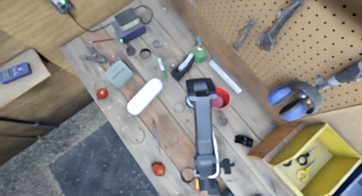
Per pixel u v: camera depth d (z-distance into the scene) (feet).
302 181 2.242
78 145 5.823
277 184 2.850
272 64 2.120
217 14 2.386
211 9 2.426
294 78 1.971
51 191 5.494
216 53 3.284
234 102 3.178
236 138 3.018
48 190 5.501
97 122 6.019
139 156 2.943
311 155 2.320
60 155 5.758
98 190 5.497
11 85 3.058
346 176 1.902
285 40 1.750
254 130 3.059
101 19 3.742
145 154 2.952
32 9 2.779
